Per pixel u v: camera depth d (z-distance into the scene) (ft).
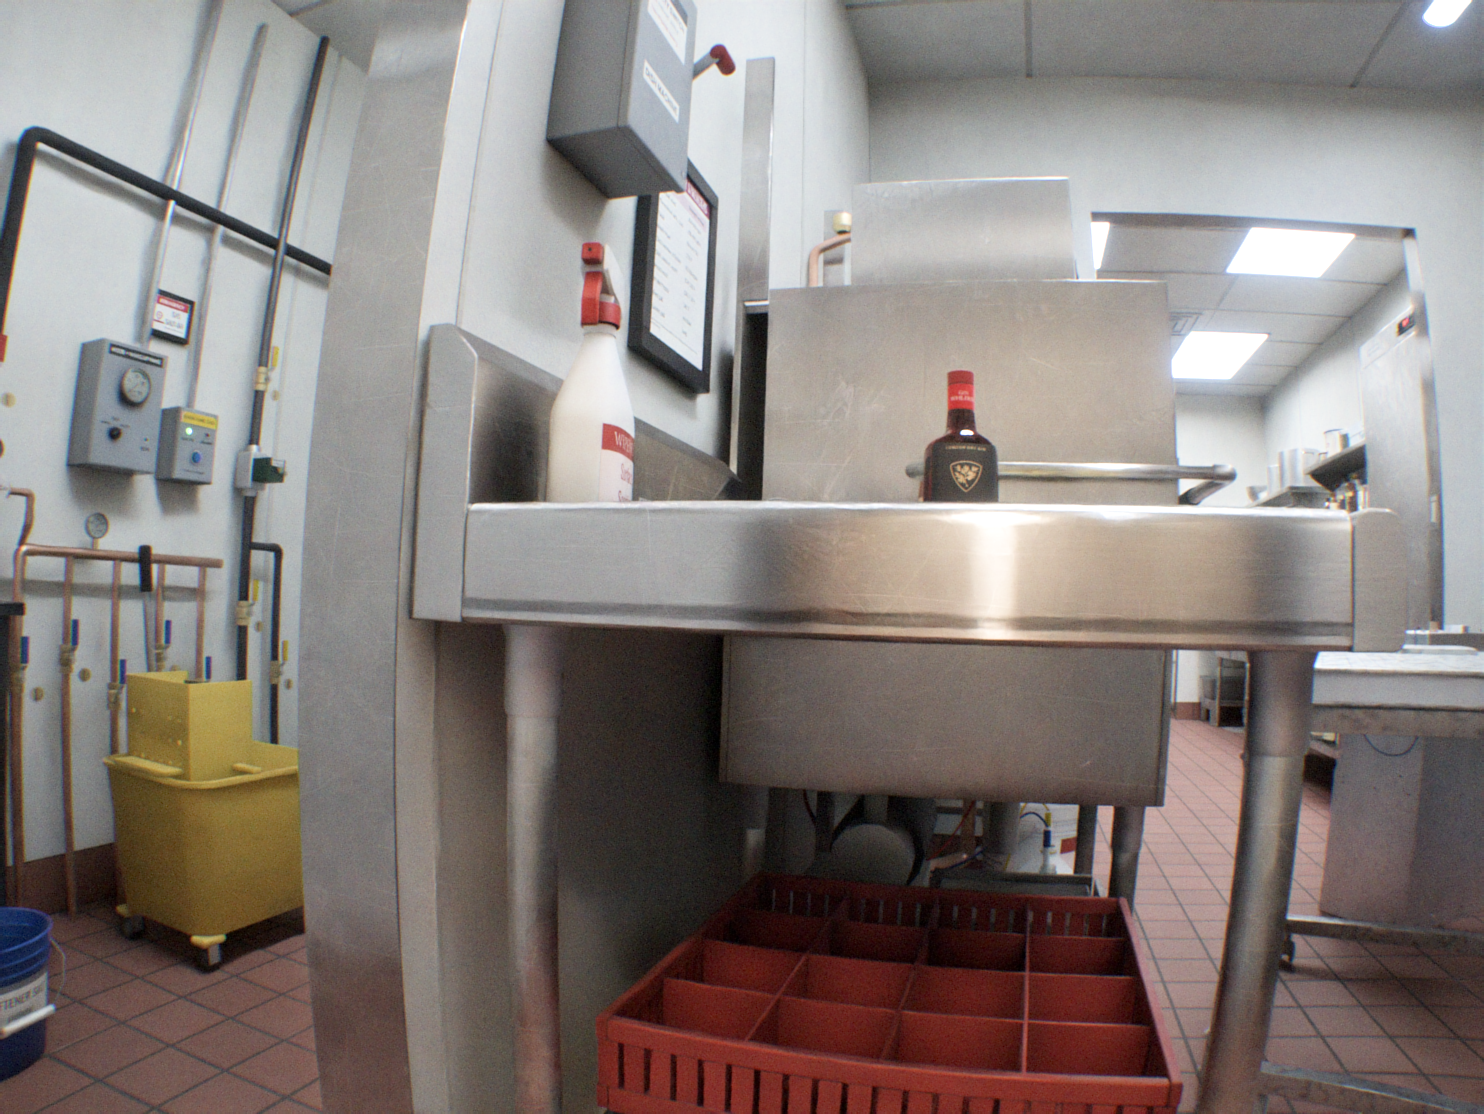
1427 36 6.957
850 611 1.828
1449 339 7.675
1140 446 3.820
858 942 3.327
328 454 2.192
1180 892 8.112
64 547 5.796
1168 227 12.708
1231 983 1.691
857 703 4.131
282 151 8.078
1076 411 3.910
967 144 9.308
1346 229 8.200
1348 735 7.087
